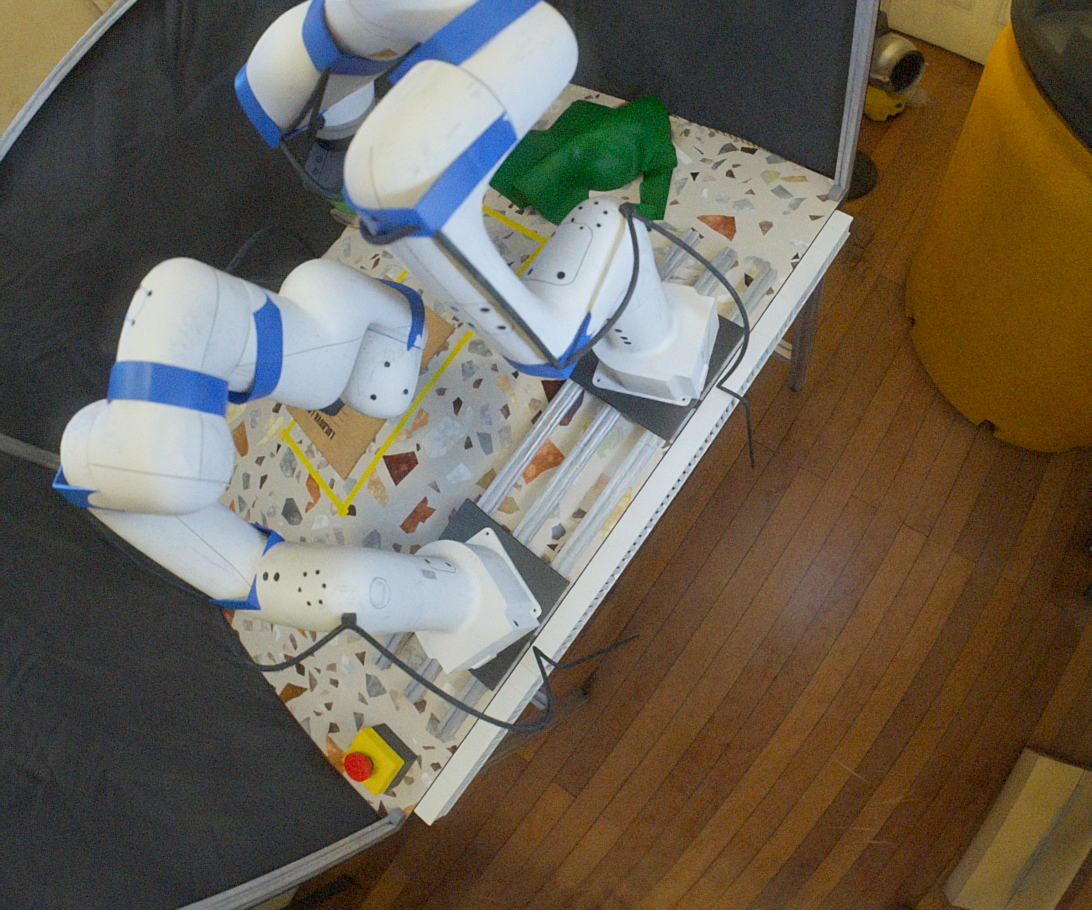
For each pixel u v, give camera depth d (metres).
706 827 1.132
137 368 0.193
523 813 1.162
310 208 0.793
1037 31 0.684
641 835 1.129
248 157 0.636
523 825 1.145
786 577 1.407
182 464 0.204
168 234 0.564
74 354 0.468
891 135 2.004
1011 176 0.894
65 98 0.323
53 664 0.250
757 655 1.327
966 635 1.289
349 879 1.016
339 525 0.657
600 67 0.885
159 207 0.531
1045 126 0.773
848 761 1.183
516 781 1.205
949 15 2.046
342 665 0.574
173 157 0.518
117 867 0.142
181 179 0.547
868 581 1.381
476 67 0.245
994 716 1.183
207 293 0.235
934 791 1.116
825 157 0.793
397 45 0.270
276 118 0.300
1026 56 0.749
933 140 1.982
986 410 1.417
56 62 0.824
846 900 0.999
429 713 0.548
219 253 0.664
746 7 0.615
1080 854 0.887
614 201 0.448
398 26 0.239
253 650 0.580
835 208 0.797
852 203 1.877
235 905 0.203
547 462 0.675
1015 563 1.351
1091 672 1.187
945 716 1.203
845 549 1.423
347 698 0.555
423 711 0.549
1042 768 1.023
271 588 0.327
